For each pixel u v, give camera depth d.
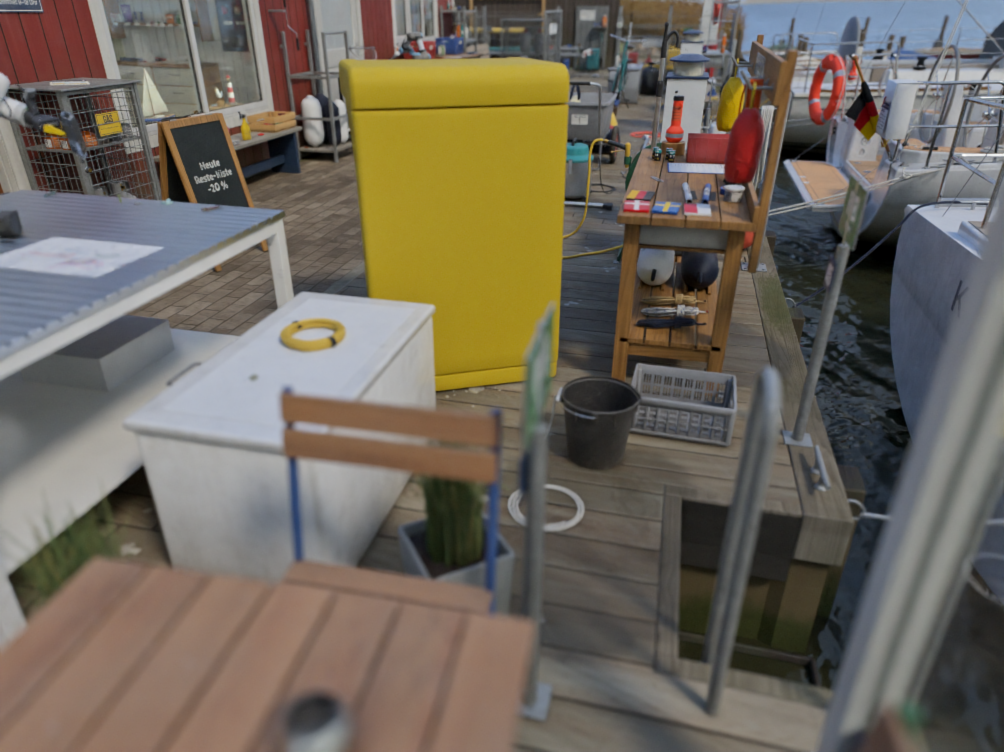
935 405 0.932
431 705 0.883
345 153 8.101
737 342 3.562
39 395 2.588
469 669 0.930
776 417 1.322
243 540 1.943
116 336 2.725
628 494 2.450
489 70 2.587
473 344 3.029
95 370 2.577
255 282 4.331
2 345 1.642
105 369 2.582
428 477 1.727
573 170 5.991
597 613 1.972
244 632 0.986
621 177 6.994
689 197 2.922
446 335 2.979
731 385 2.877
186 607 1.040
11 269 2.105
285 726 0.846
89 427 2.393
